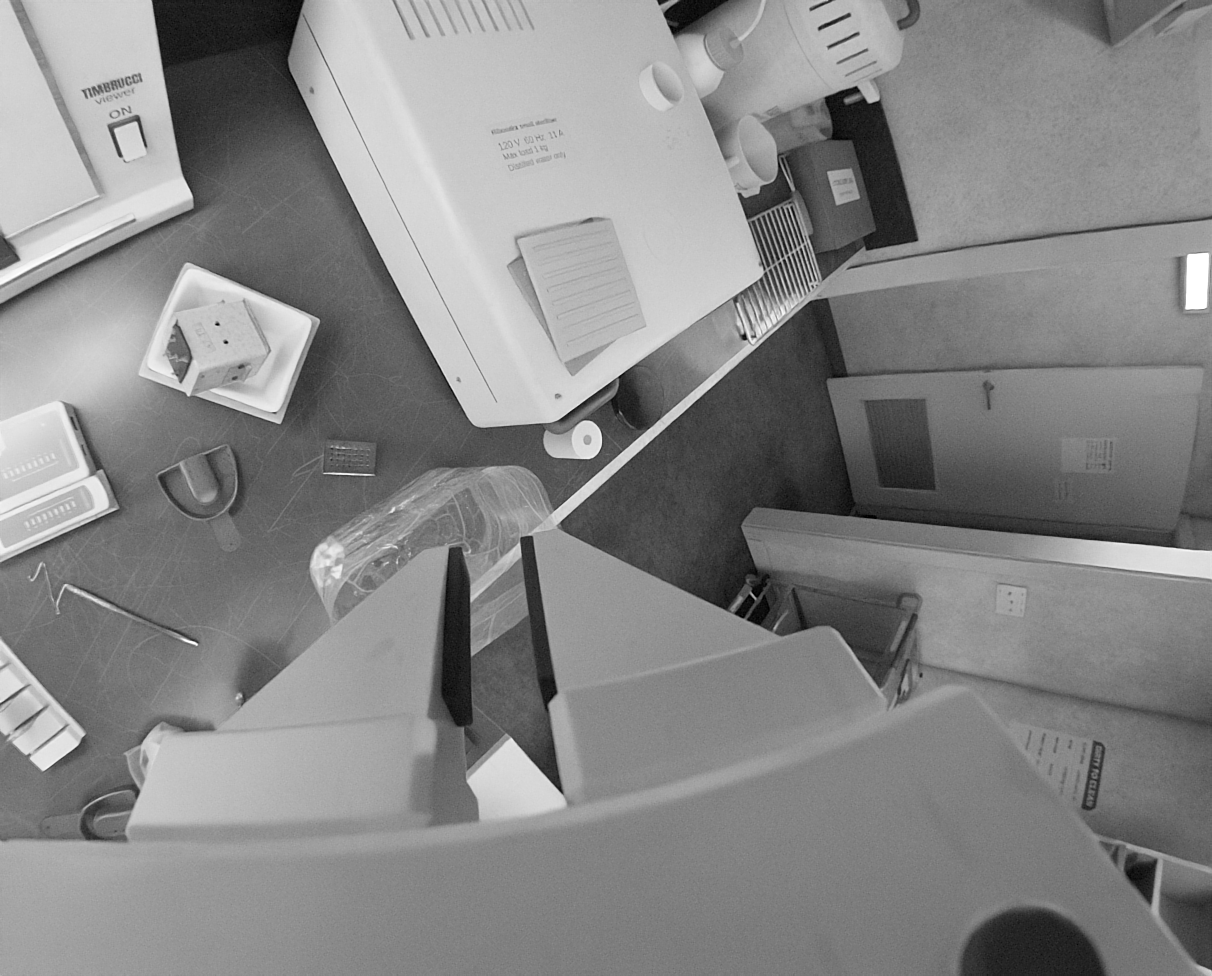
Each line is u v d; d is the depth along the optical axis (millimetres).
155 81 200
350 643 51
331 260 412
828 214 986
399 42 279
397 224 375
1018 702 1720
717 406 2216
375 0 260
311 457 418
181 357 279
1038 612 1544
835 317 2789
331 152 373
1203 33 501
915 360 2607
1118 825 1147
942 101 921
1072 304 1856
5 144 156
